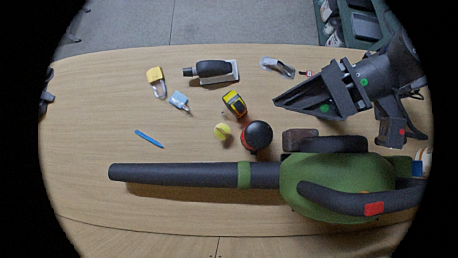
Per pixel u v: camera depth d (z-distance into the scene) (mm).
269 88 563
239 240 503
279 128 549
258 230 519
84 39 1569
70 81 576
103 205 530
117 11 1594
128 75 573
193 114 557
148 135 551
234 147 545
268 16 1560
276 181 441
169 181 454
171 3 1588
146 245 449
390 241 410
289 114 553
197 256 415
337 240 474
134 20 1576
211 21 1560
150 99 563
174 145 547
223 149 544
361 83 211
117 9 1597
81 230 472
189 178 450
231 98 479
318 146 347
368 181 263
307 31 1541
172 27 1559
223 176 447
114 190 535
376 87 207
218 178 448
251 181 446
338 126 548
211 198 530
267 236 527
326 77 200
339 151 323
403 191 196
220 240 502
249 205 527
